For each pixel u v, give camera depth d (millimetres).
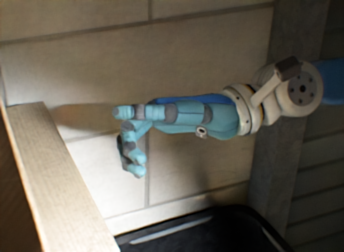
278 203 1197
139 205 1146
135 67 973
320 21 985
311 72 710
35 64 896
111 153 1049
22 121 836
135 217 1158
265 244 1148
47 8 858
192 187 1179
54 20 873
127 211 1143
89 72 942
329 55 1060
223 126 682
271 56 1059
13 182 268
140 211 1157
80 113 976
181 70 1016
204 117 669
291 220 1274
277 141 1099
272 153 1124
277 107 699
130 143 638
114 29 924
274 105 697
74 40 902
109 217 1133
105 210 1116
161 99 674
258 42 1054
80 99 962
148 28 945
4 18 840
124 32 931
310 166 1216
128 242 1102
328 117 1147
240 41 1035
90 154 1030
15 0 833
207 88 1061
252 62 1072
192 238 1175
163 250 1154
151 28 947
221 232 1203
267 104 694
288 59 640
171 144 1096
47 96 934
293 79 700
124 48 946
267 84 663
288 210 1223
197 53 1011
